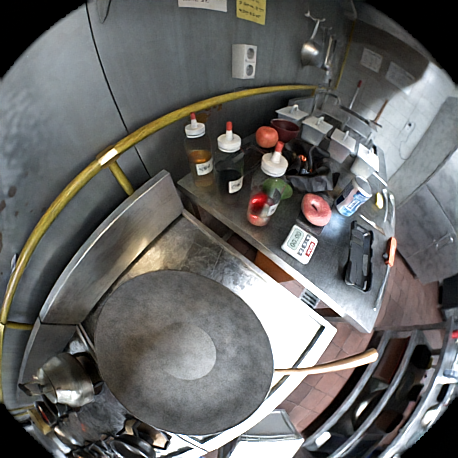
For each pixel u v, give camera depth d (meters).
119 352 0.236
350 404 0.476
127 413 0.219
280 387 0.272
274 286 0.389
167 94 0.239
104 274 0.347
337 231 0.355
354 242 0.332
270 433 0.409
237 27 0.141
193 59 0.193
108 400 0.229
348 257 0.300
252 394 0.193
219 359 0.277
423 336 0.361
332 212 0.379
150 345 0.285
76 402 0.118
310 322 0.364
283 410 0.666
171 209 0.439
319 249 0.335
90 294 0.328
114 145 0.220
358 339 0.875
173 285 0.292
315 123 0.455
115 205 0.345
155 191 0.344
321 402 0.662
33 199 0.136
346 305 0.277
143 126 0.241
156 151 0.344
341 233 0.352
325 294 0.292
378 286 0.287
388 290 1.023
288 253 0.327
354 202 0.315
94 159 0.222
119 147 0.225
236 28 0.144
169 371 0.263
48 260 0.221
